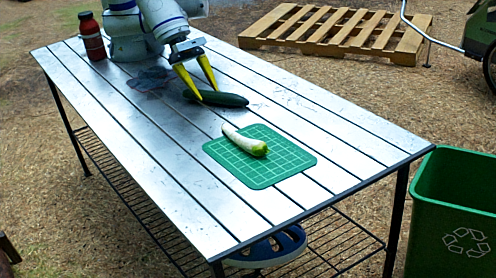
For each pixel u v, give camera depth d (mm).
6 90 3320
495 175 1432
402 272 1654
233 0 4514
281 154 1138
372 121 1226
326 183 1038
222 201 1020
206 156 1164
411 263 1501
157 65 1648
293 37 3293
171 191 1063
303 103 1334
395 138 1153
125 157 1192
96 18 4517
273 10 3824
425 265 1473
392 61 3036
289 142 1177
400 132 1172
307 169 1085
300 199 1002
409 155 1091
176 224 972
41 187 2285
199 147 1199
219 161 1138
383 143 1141
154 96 1453
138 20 1449
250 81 1475
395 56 3005
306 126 1234
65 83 1608
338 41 3171
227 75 1531
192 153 1180
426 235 1382
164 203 1031
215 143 1203
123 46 1677
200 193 1049
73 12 4818
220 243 916
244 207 998
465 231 1293
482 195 1498
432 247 1403
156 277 1748
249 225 951
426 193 1549
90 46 1709
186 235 942
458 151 1456
